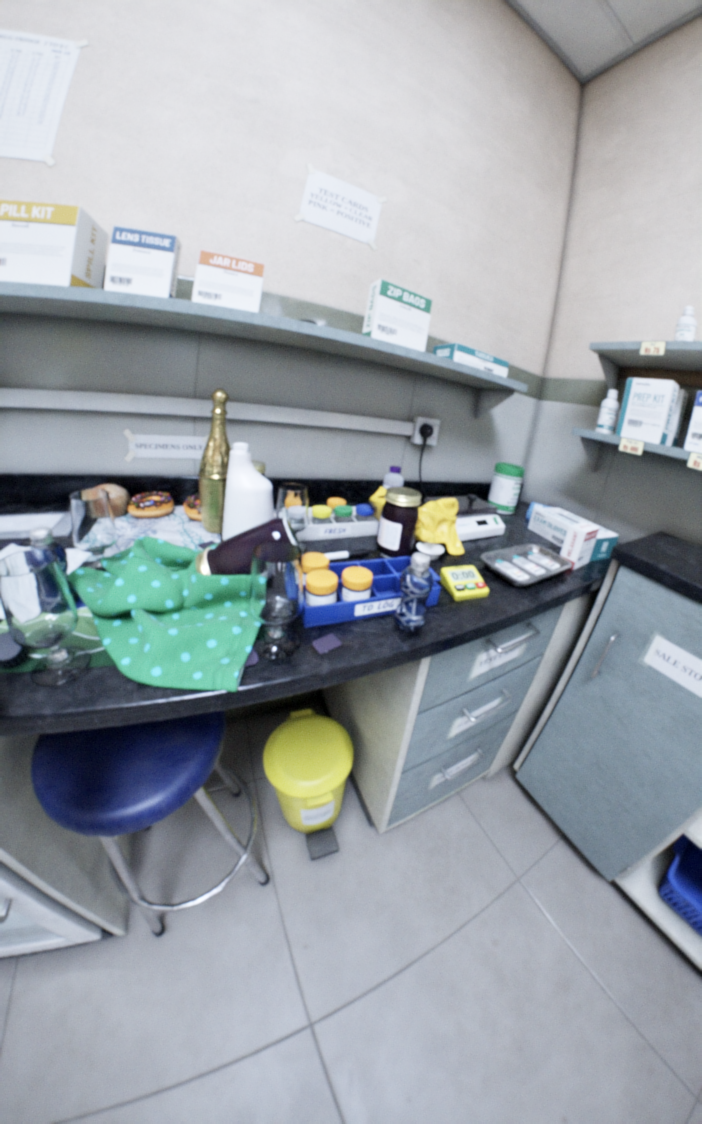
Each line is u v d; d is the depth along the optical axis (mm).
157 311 420
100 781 262
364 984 325
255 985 285
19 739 257
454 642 420
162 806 274
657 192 737
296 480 805
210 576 346
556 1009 280
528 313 1081
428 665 455
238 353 654
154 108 374
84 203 384
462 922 462
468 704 576
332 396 807
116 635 268
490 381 836
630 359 817
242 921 391
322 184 613
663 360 734
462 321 948
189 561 391
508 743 813
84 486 532
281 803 590
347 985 319
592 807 584
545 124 849
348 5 436
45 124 280
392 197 709
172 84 368
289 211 604
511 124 788
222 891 437
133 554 327
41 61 219
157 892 385
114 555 389
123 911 312
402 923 452
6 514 407
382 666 358
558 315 1137
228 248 569
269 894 461
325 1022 251
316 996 291
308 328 547
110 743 313
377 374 854
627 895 494
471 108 706
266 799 686
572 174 987
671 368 777
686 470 767
